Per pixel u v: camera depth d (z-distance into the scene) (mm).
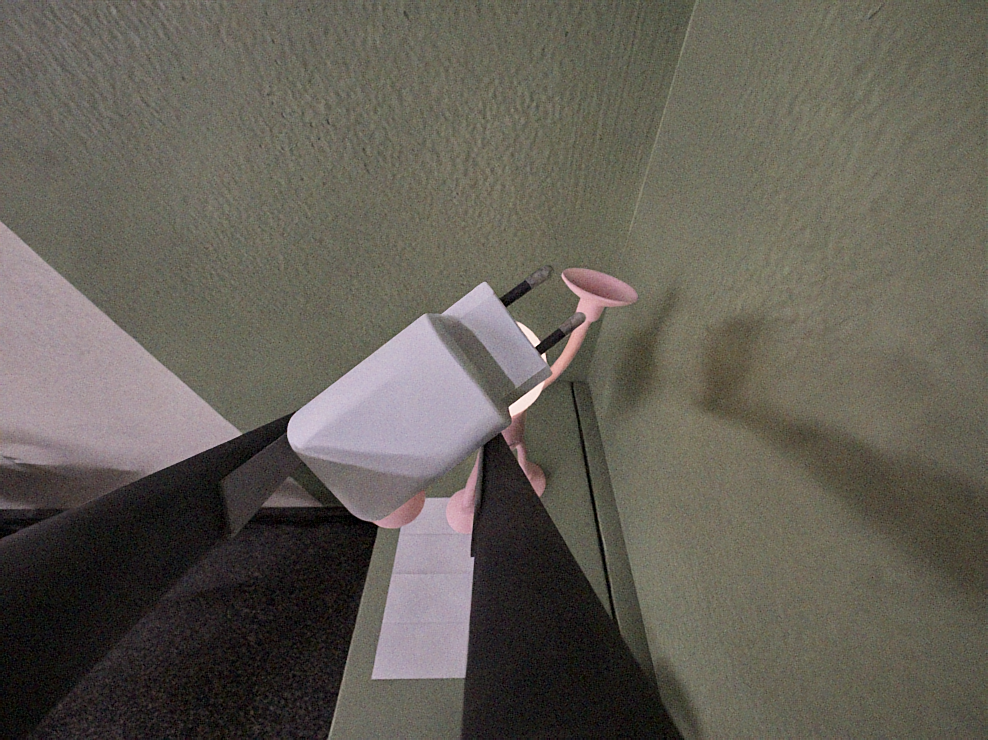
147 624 913
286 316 461
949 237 106
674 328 277
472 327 94
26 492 903
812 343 154
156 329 476
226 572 998
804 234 158
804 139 158
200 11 247
